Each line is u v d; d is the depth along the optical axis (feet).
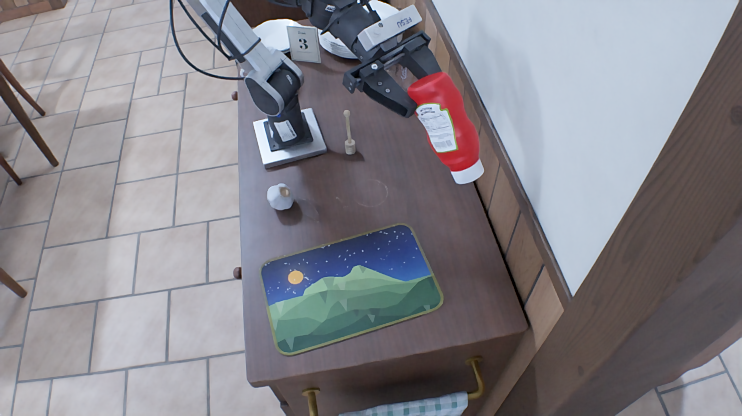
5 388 5.025
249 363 2.497
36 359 5.247
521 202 2.469
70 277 5.908
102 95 8.038
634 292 1.554
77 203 6.630
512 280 2.797
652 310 1.479
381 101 2.273
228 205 6.528
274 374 2.460
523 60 2.214
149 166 7.003
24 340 5.395
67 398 4.979
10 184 6.897
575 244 2.010
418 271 2.790
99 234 6.299
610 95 1.585
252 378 2.449
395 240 2.920
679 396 4.800
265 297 2.719
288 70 3.087
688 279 1.316
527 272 2.548
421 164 3.276
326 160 3.322
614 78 1.544
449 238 2.922
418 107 2.221
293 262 2.850
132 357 5.274
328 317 2.638
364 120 3.543
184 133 7.384
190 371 5.177
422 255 2.853
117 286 5.823
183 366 5.211
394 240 2.920
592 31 1.616
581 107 1.786
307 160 3.328
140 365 5.222
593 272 1.813
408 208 3.063
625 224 1.555
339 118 3.563
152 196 6.663
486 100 2.799
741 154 1.024
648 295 1.476
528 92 2.225
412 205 3.076
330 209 3.076
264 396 5.006
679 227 1.286
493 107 2.707
